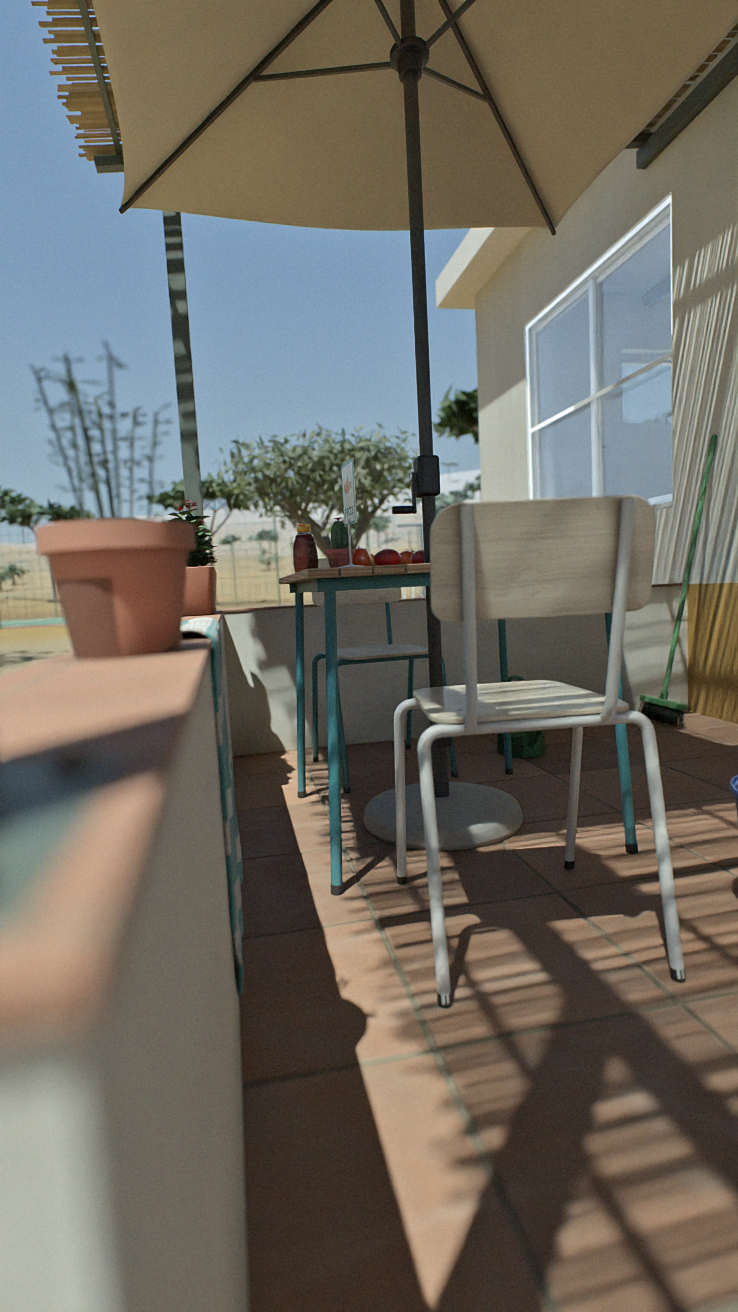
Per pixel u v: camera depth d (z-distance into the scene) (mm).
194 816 417
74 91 2437
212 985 470
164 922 237
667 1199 733
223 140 2185
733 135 2743
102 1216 121
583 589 1092
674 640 3002
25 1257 114
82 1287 116
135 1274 146
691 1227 700
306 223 2442
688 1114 846
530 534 1060
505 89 2131
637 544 1082
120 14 1550
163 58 1726
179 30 1667
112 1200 130
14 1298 114
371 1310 638
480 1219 723
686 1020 1024
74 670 582
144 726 307
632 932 1282
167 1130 208
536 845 1727
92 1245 116
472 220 2569
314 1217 735
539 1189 753
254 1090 928
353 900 1475
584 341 3980
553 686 1414
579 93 1987
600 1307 628
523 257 4618
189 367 2731
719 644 3031
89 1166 122
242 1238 632
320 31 1925
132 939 172
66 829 171
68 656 741
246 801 2226
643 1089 891
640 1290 641
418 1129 847
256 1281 670
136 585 668
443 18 1943
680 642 3233
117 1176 135
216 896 617
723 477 2935
